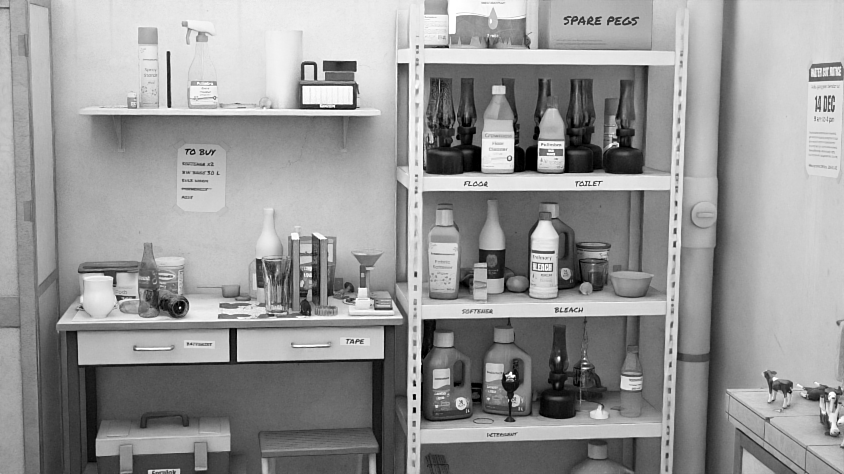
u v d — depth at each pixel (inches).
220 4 154.03
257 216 158.01
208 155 156.19
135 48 153.48
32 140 137.82
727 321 161.42
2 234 137.91
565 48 146.42
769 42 147.50
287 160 157.55
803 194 138.66
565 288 156.16
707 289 160.68
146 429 147.95
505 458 166.25
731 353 160.15
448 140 146.11
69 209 155.04
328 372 161.77
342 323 143.29
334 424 162.78
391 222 160.21
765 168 148.96
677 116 146.21
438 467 155.81
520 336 164.30
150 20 153.26
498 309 146.70
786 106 142.92
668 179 147.16
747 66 154.16
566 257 157.09
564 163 148.67
